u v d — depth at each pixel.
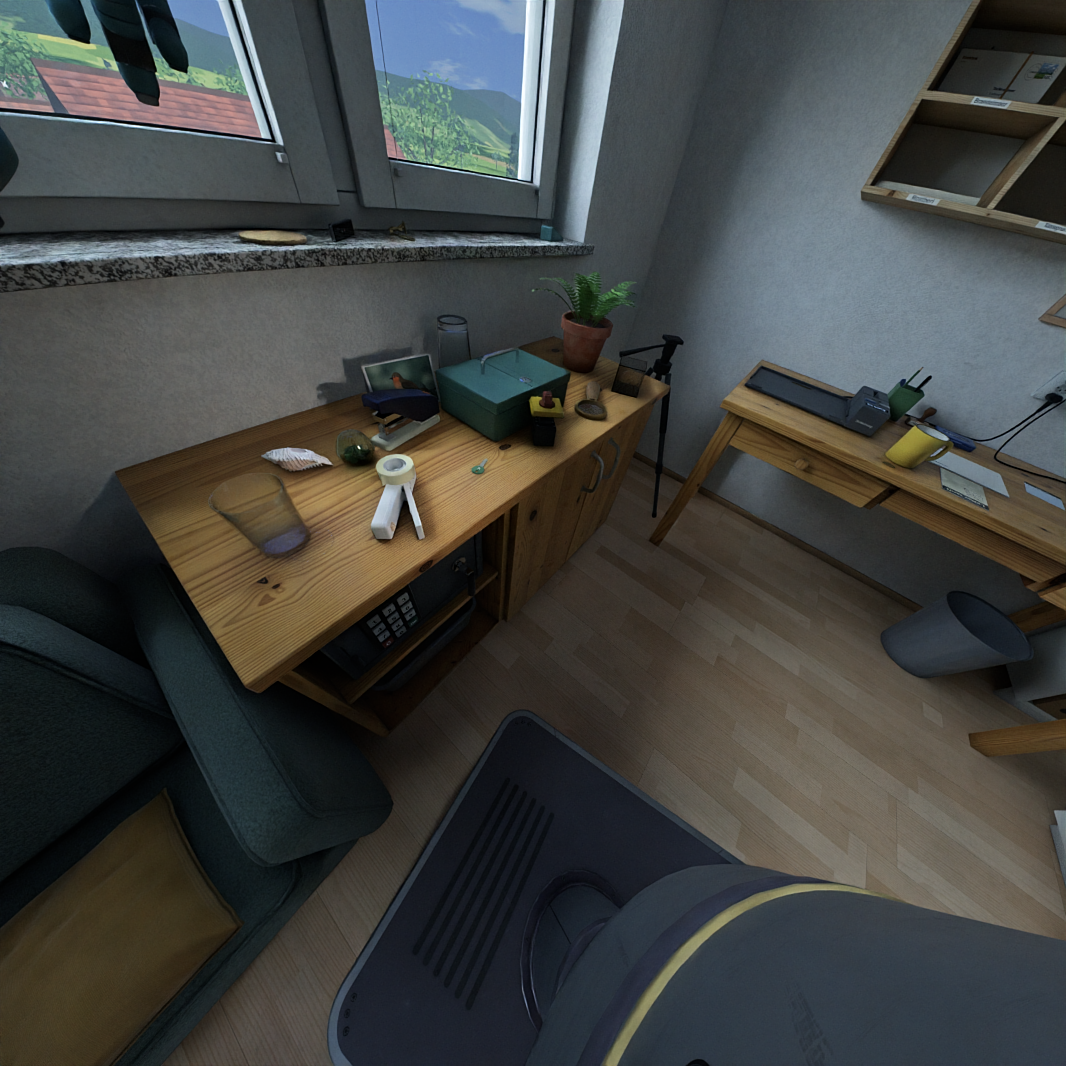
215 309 0.472
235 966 0.396
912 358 1.074
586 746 0.949
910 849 0.881
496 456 0.629
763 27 0.892
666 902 0.188
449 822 0.600
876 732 1.087
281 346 0.560
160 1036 0.350
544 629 1.175
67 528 0.472
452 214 0.779
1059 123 0.606
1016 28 0.667
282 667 0.345
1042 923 0.805
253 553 0.419
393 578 0.424
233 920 0.378
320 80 0.502
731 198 1.136
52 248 0.359
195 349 0.479
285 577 0.404
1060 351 0.880
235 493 0.481
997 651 1.121
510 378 0.667
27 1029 0.288
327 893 0.694
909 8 0.743
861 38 0.807
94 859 0.376
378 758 0.864
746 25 0.907
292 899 0.439
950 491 0.798
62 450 0.428
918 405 1.125
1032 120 0.645
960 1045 0.071
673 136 1.052
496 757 0.677
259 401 0.579
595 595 1.301
